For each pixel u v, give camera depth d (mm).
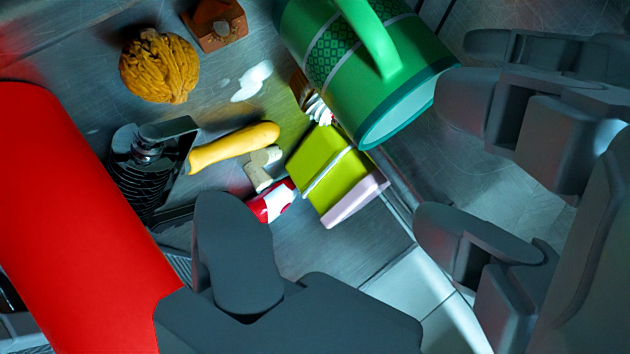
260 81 331
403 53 227
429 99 300
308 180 549
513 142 130
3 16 136
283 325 57
